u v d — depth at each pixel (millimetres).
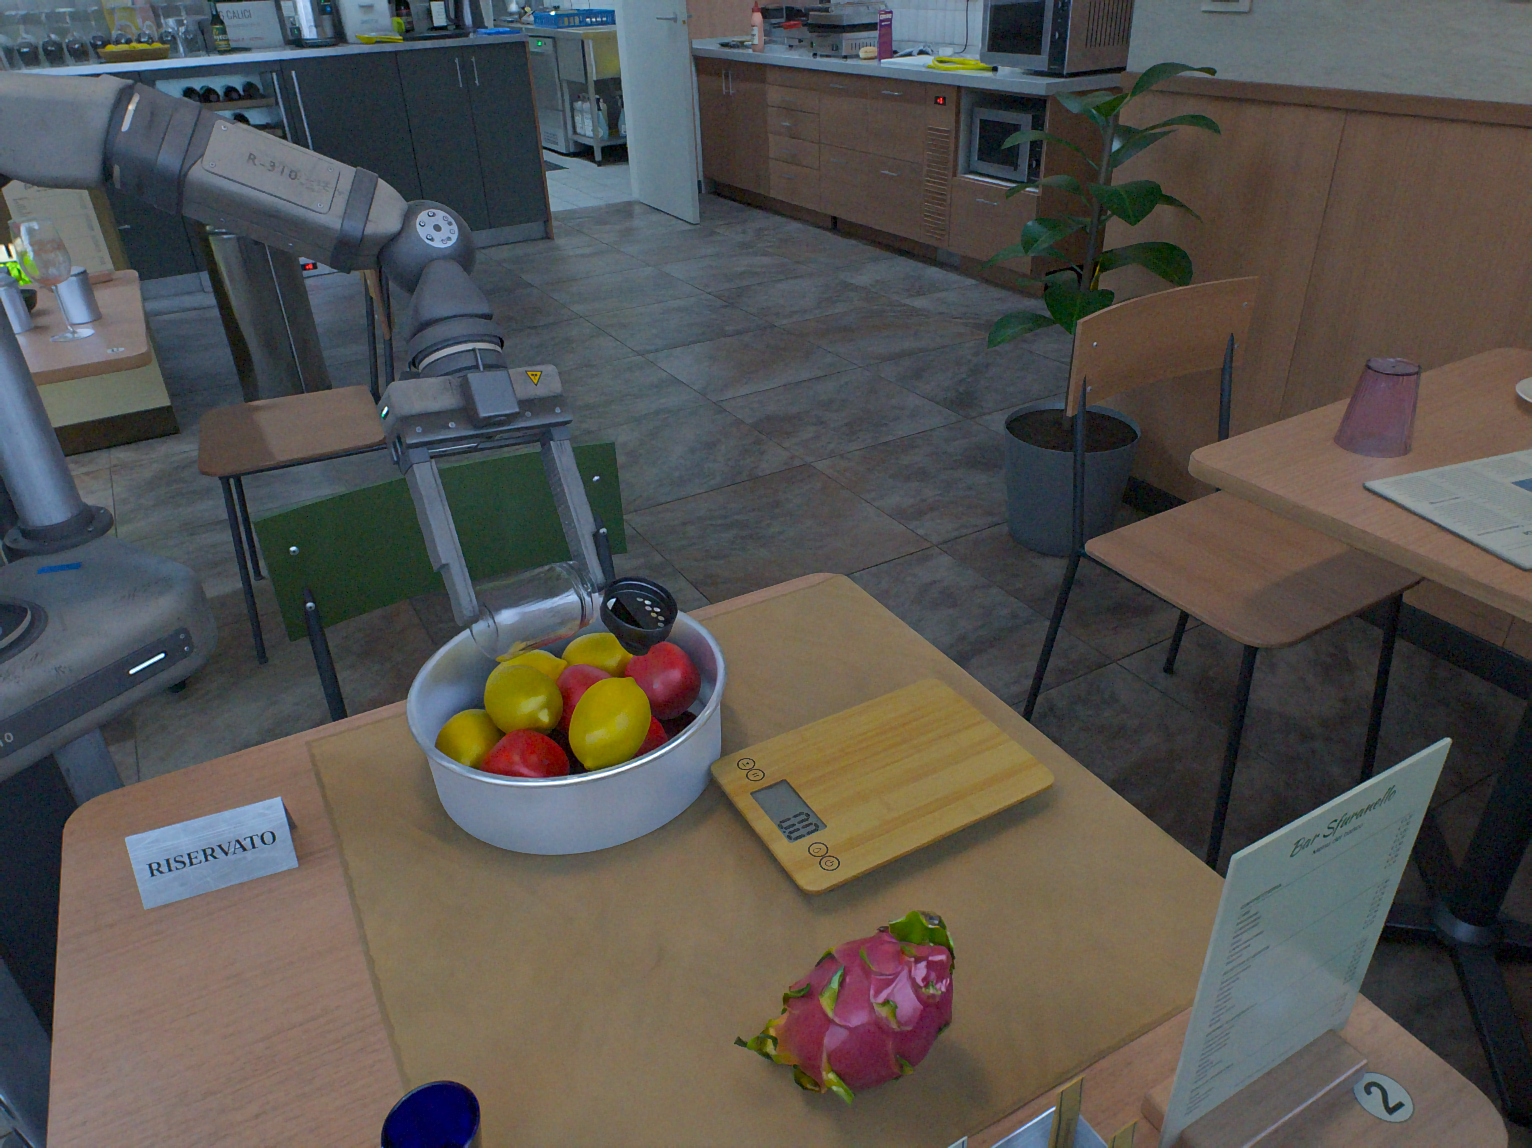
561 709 810
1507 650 2056
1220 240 2355
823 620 1010
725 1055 615
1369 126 2007
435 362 766
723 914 705
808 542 2705
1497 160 1836
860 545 2681
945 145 4635
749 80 5889
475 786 737
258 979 675
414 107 5169
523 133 5471
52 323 1999
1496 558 1062
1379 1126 564
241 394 3825
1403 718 2015
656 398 3630
